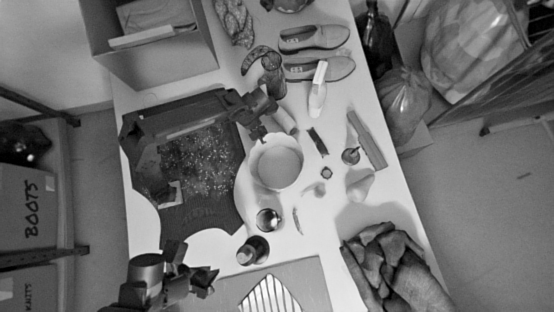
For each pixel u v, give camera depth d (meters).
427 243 0.925
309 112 1.016
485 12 1.317
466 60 1.434
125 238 1.894
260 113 0.869
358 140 1.008
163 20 1.114
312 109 0.972
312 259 0.935
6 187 1.560
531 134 1.807
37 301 1.586
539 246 1.680
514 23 1.081
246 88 1.101
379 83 1.353
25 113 2.009
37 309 1.579
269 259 0.957
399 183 0.972
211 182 1.017
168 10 1.122
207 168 1.030
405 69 1.185
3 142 1.703
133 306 0.537
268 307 0.913
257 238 0.967
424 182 1.798
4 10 1.300
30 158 1.802
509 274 1.662
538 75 1.655
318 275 0.923
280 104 1.074
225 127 1.058
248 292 0.932
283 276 0.932
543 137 1.798
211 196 1.006
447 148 1.830
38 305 1.587
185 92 1.120
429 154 1.831
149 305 0.541
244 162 1.038
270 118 1.065
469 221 1.731
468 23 1.378
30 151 1.798
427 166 1.817
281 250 0.959
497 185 1.761
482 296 1.649
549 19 1.450
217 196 1.004
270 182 1.011
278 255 0.957
